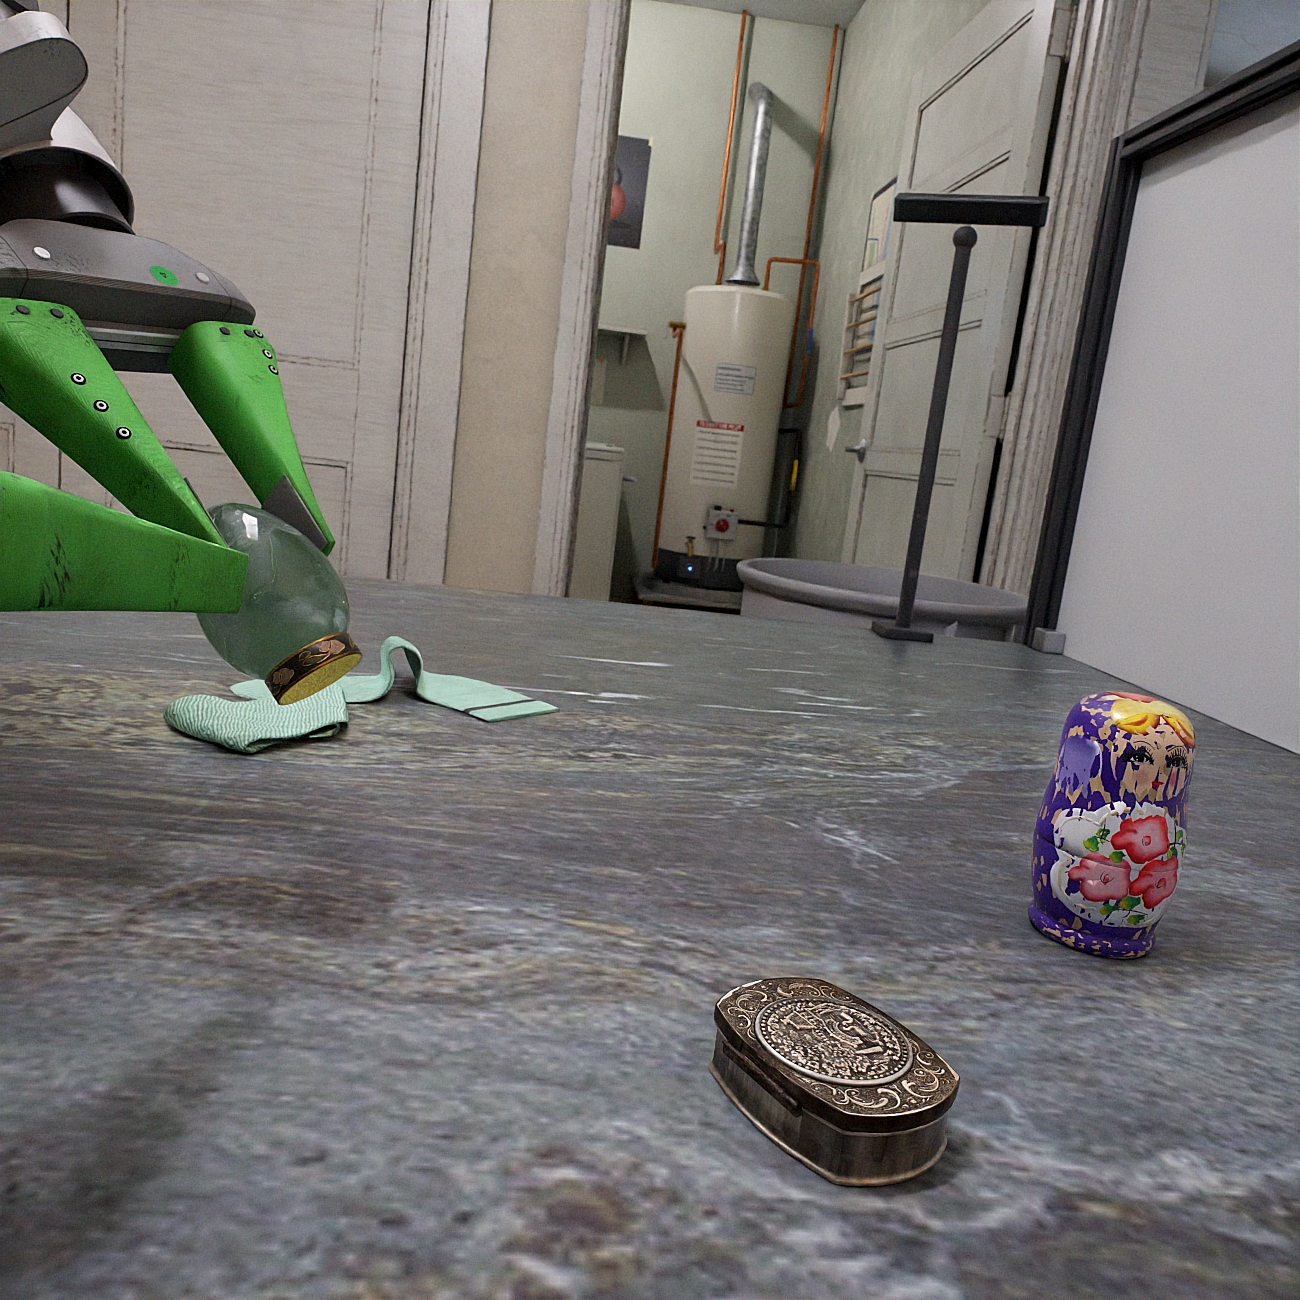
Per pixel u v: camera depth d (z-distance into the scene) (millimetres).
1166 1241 285
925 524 1284
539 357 2118
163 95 1990
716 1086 332
